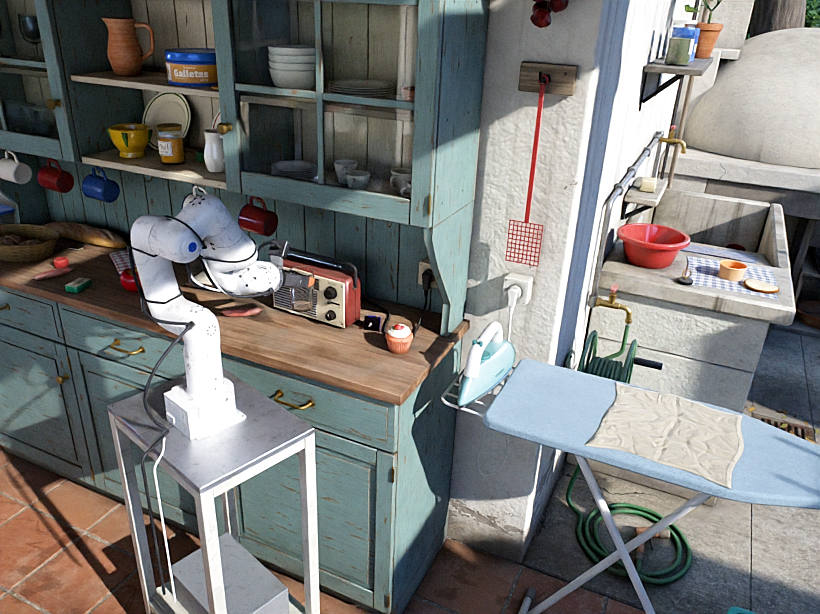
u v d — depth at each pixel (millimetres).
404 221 1611
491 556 2312
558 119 1676
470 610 2106
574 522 2477
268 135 1900
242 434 1508
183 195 2303
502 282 1915
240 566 1826
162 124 1974
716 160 3846
